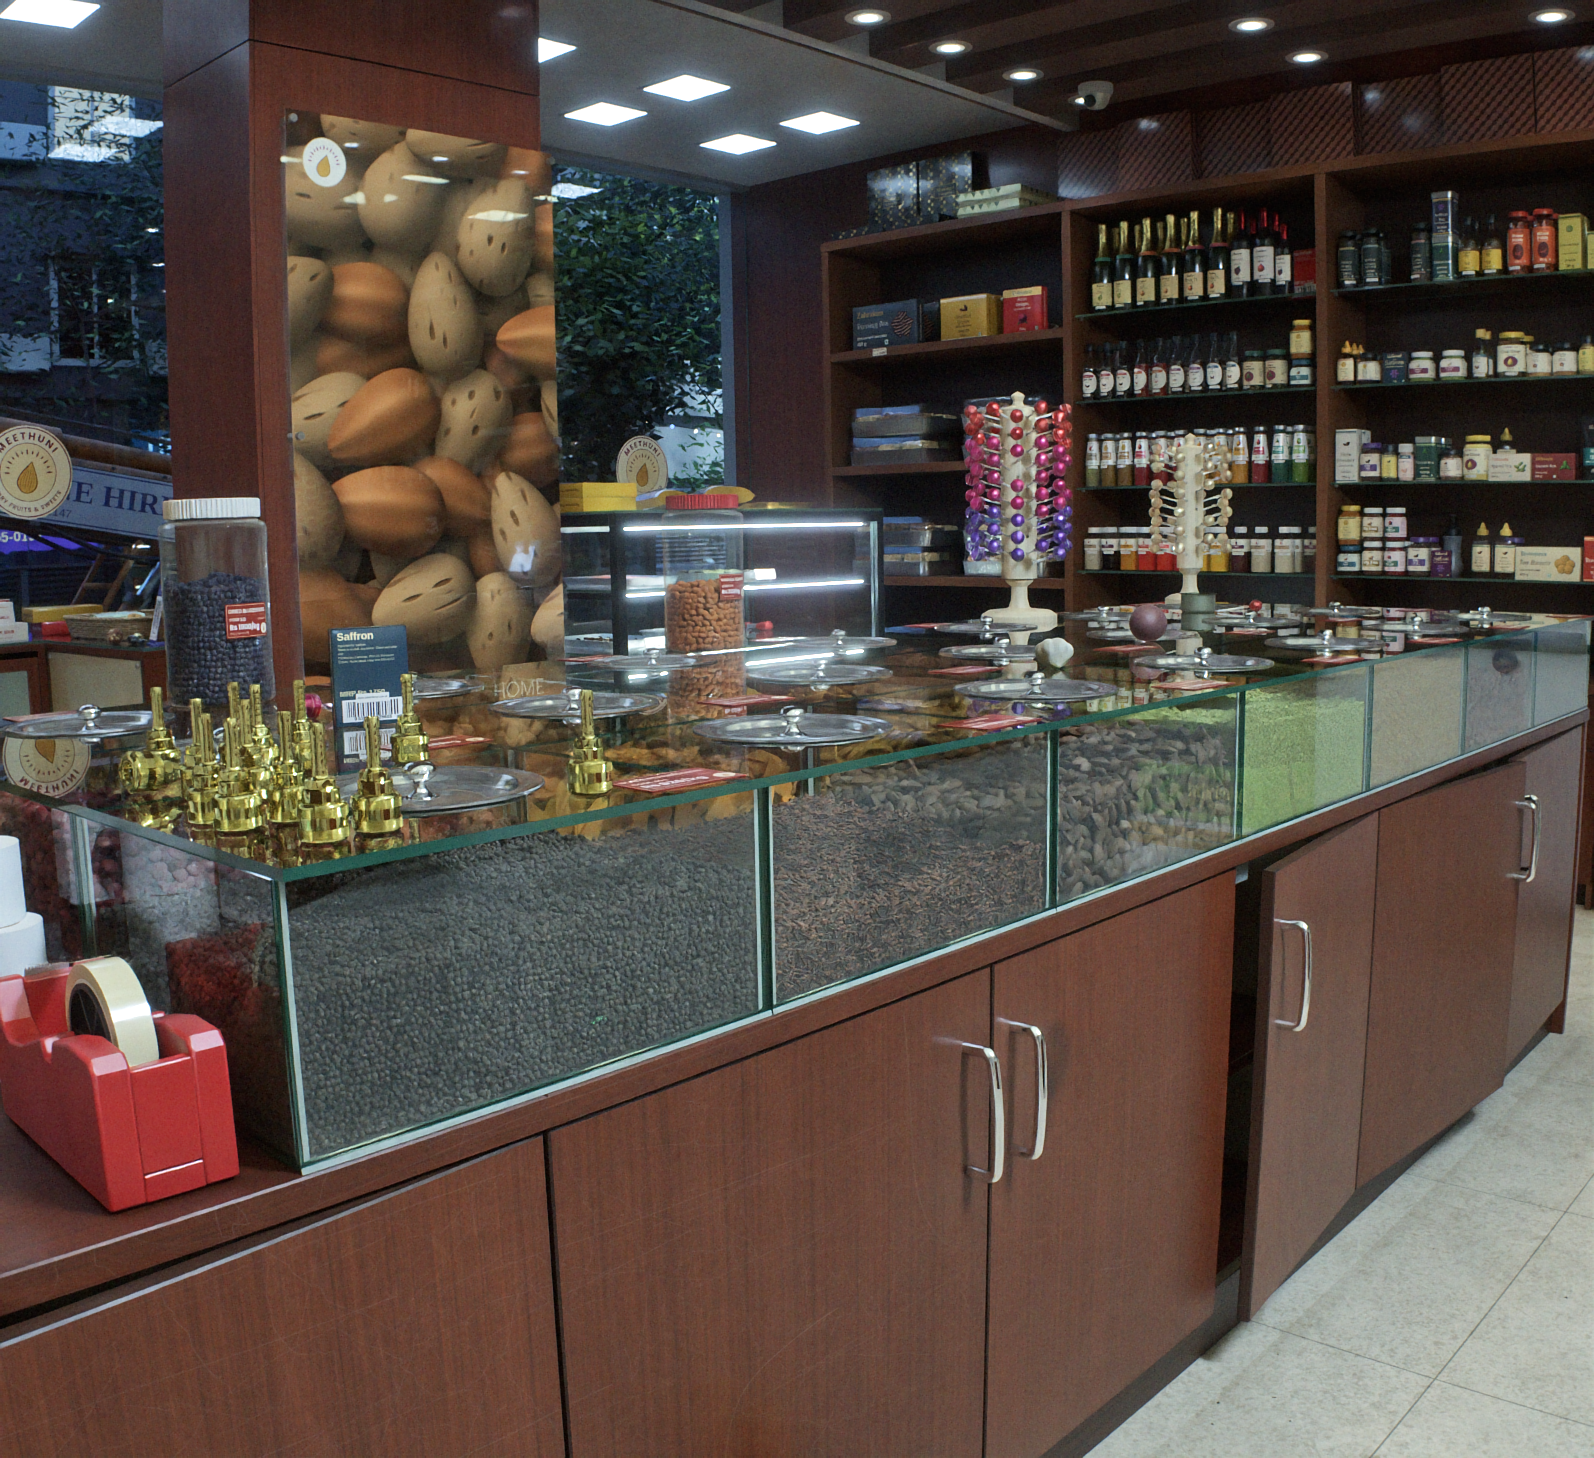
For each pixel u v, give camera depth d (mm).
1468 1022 2424
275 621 3298
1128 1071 1625
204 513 1680
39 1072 890
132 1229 811
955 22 4228
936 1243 1386
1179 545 3403
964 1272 1425
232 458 3312
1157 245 4997
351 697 1500
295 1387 877
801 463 6470
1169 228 4857
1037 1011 1476
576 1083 1046
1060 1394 1589
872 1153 1301
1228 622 2768
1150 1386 1807
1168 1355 1835
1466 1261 2114
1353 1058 2109
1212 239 4753
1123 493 5395
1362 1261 2140
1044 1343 1552
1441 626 2646
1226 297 4750
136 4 3810
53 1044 861
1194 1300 1813
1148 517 5337
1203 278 4798
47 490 4428
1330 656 2064
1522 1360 1833
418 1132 952
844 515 4490
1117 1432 1747
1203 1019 1748
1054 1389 1579
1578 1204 2267
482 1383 997
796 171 6224
